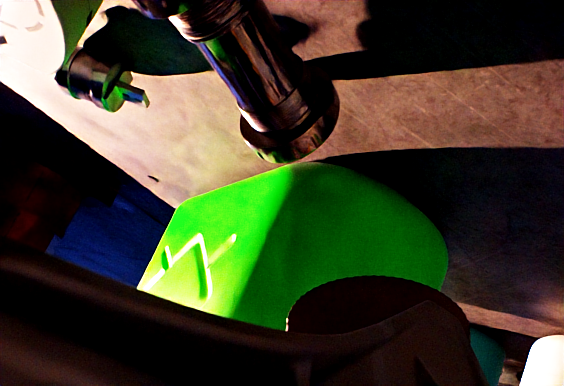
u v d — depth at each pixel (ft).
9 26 0.674
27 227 10.486
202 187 1.418
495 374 1.611
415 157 0.900
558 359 1.343
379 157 0.943
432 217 1.077
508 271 1.177
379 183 0.975
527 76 0.645
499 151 0.799
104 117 1.238
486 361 1.584
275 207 0.976
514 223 0.977
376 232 0.940
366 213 0.940
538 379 1.363
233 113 0.995
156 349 0.166
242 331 0.180
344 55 0.734
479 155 0.827
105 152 1.452
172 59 0.905
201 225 1.224
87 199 11.817
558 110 0.677
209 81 0.925
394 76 0.735
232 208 1.120
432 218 1.081
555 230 0.945
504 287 1.268
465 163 0.861
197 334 0.165
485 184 0.895
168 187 1.522
